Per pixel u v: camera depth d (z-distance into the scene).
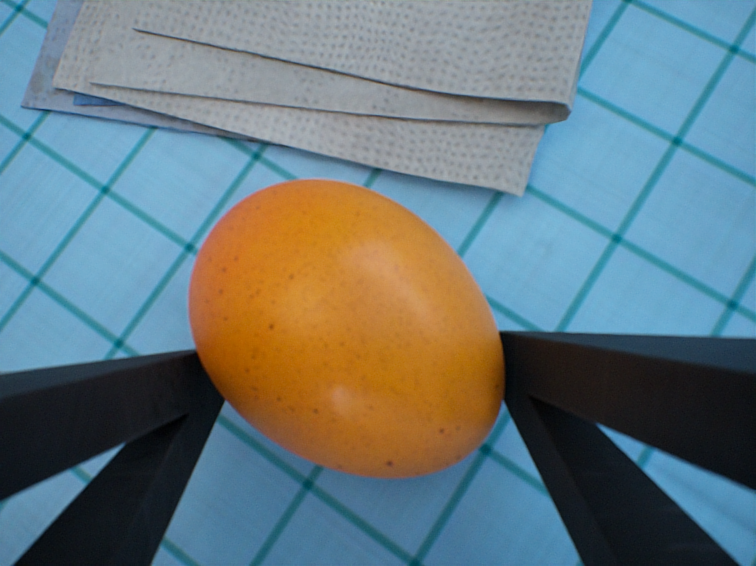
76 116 0.139
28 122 0.140
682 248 0.119
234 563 0.114
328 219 0.083
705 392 0.051
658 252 0.120
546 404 0.093
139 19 0.133
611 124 0.127
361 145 0.125
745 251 0.118
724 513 0.108
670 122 0.125
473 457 0.114
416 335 0.080
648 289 0.118
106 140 0.137
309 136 0.127
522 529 0.111
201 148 0.134
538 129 0.121
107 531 0.076
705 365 0.050
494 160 0.120
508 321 0.119
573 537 0.082
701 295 0.117
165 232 0.131
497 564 0.110
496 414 0.093
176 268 0.129
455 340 0.083
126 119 0.135
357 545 0.113
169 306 0.127
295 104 0.127
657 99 0.127
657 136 0.125
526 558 0.110
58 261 0.132
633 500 0.077
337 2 0.129
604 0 0.133
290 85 0.128
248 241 0.083
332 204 0.086
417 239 0.087
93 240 0.132
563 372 0.080
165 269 0.129
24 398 0.057
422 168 0.123
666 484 0.110
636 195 0.123
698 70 0.127
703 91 0.126
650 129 0.125
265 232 0.083
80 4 0.144
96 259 0.131
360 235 0.083
